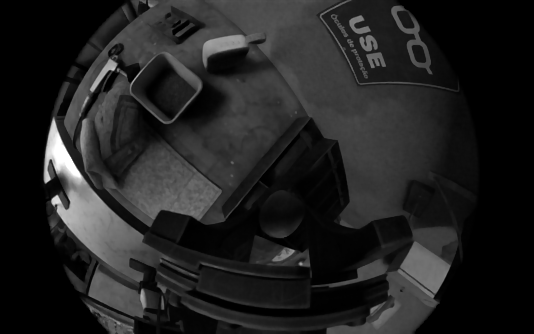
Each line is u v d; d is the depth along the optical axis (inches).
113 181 6.57
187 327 14.77
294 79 10.91
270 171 14.33
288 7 3.84
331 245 2.39
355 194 19.40
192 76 6.61
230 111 10.81
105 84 3.78
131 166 8.06
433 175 4.14
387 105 5.51
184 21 4.69
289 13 4.35
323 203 16.78
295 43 6.87
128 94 5.04
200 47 7.38
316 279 2.20
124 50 3.56
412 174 6.62
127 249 9.63
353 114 9.01
